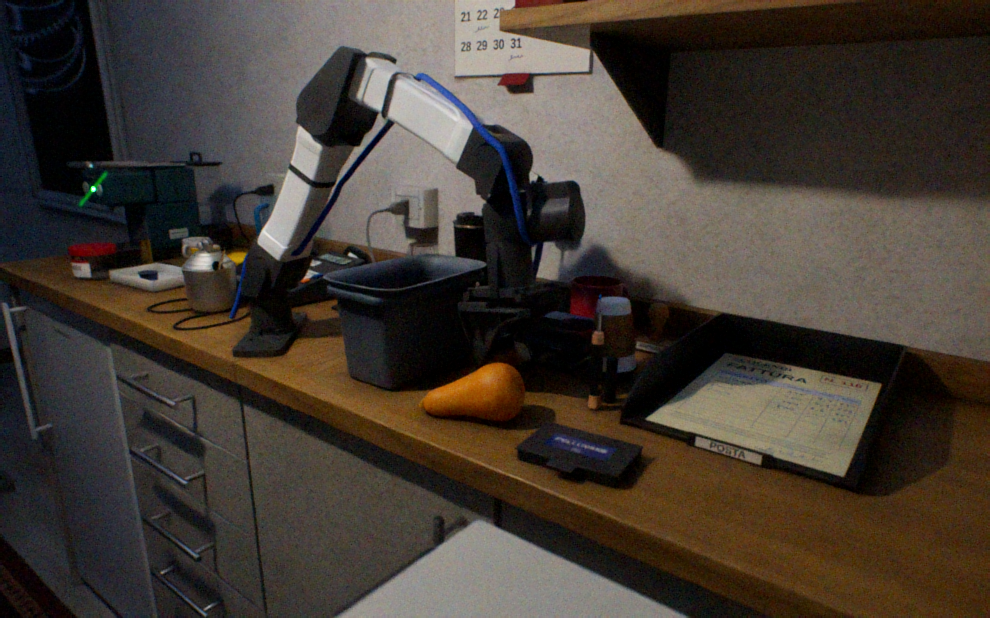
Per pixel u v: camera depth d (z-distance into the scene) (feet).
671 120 3.361
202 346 3.197
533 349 3.162
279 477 3.121
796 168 3.054
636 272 3.684
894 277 2.914
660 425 2.410
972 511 1.950
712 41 2.852
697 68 3.221
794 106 2.998
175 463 3.831
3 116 8.974
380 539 2.727
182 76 6.042
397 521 2.625
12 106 8.328
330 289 2.666
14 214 9.628
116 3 6.455
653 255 3.597
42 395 5.162
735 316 3.223
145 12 6.172
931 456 2.278
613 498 1.972
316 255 4.453
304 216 3.003
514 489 2.092
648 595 1.969
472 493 2.315
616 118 3.541
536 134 3.870
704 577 1.739
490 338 2.668
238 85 5.547
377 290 2.503
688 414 2.504
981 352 2.783
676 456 2.235
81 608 5.531
